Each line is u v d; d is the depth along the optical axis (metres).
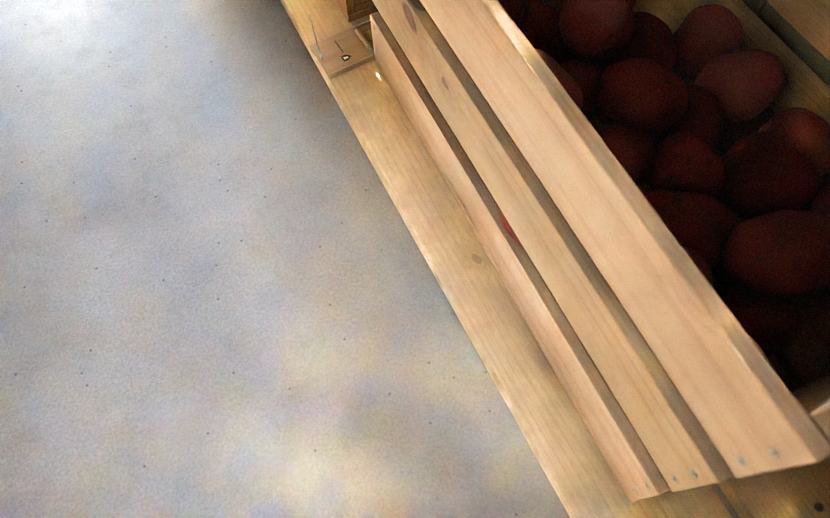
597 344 0.355
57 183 0.640
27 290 0.585
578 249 0.340
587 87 0.497
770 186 0.457
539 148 0.323
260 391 0.539
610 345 0.338
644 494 0.379
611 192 0.271
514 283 0.458
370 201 0.626
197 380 0.544
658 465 0.341
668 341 0.276
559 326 0.407
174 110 0.683
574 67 0.500
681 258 0.249
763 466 0.245
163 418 0.529
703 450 0.291
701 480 0.300
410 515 0.492
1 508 0.498
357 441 0.519
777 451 0.232
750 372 0.228
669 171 0.463
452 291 0.483
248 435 0.522
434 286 0.583
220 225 0.615
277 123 0.673
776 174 0.455
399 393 0.537
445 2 0.364
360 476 0.506
